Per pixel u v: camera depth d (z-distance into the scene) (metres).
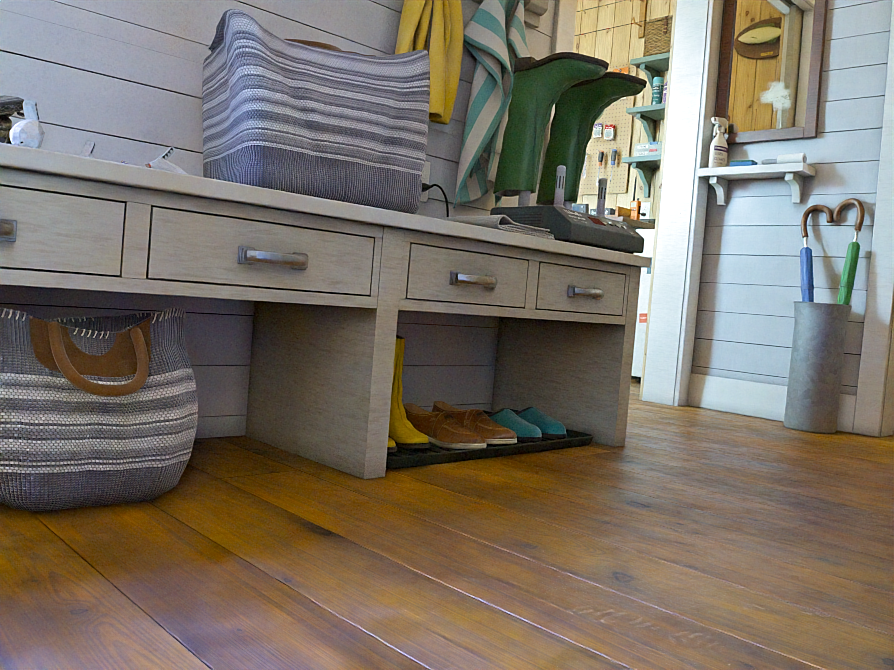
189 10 1.698
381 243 1.533
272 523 1.213
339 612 0.897
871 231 2.847
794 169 2.932
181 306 1.751
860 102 2.883
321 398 1.666
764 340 3.132
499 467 1.773
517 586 1.029
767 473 1.950
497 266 1.769
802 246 3.031
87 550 1.020
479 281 1.680
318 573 1.016
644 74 4.890
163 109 1.680
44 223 1.101
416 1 2.020
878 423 2.792
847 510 1.607
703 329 3.326
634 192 4.507
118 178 1.147
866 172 2.864
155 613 0.848
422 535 1.218
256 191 1.308
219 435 1.845
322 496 1.398
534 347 2.381
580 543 1.242
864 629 0.961
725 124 3.218
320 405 1.668
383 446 1.582
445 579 1.033
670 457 2.071
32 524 1.101
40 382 1.165
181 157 1.719
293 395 1.744
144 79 1.645
